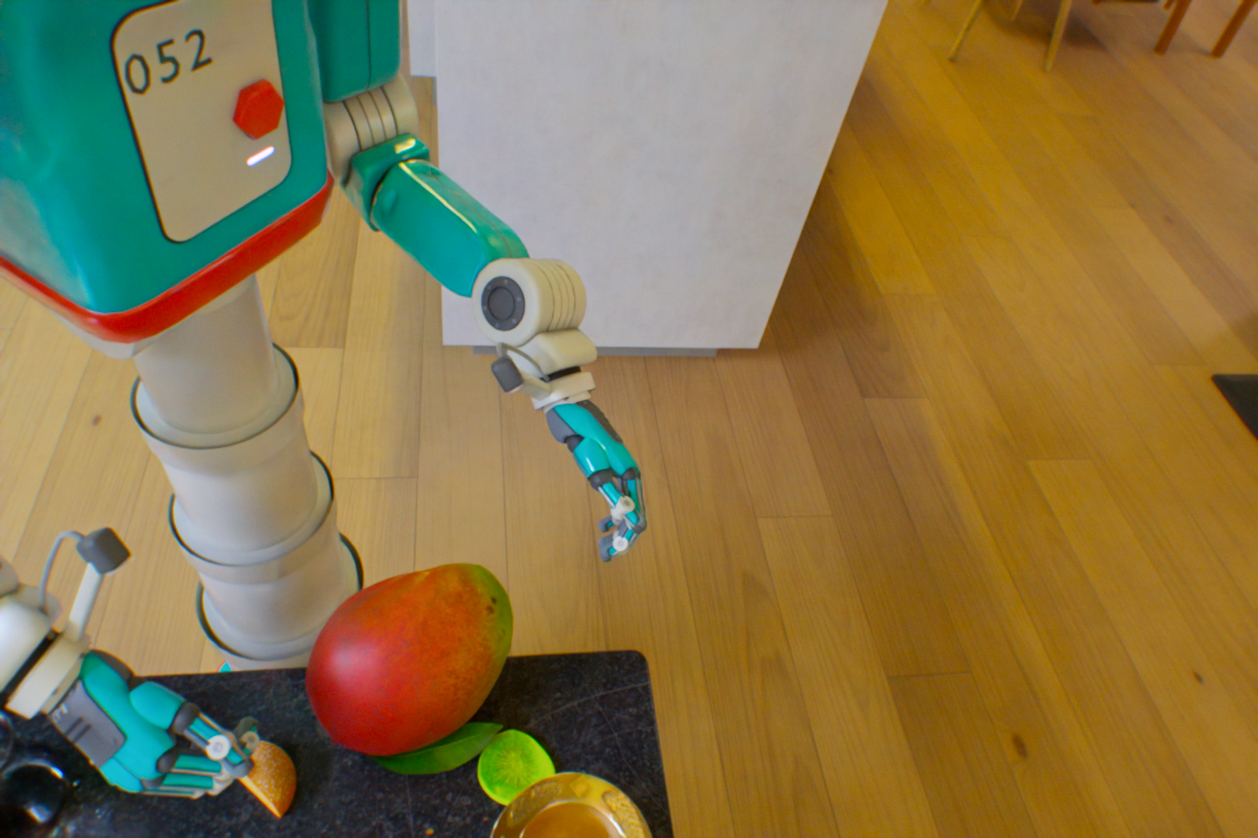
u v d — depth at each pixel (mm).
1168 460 1900
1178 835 1357
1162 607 1639
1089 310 2217
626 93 1326
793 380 1899
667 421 1769
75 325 466
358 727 497
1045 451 1865
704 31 1264
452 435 1668
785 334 1994
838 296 2112
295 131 485
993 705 1457
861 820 1303
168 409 593
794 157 1455
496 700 589
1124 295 2281
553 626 1438
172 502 744
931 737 1405
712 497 1659
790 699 1413
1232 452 1945
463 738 557
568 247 1546
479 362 1803
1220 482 1878
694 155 1428
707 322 1739
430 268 585
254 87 435
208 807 522
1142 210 2577
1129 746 1444
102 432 1561
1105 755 1427
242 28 414
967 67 3047
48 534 1418
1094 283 2298
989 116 2830
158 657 1313
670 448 1724
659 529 1594
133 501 1479
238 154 453
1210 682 1546
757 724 1378
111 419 1582
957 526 1697
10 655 392
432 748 554
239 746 442
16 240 428
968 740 1410
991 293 2206
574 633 1435
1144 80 3182
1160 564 1706
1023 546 1688
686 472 1690
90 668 415
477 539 1526
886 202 2413
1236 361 2164
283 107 464
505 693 593
